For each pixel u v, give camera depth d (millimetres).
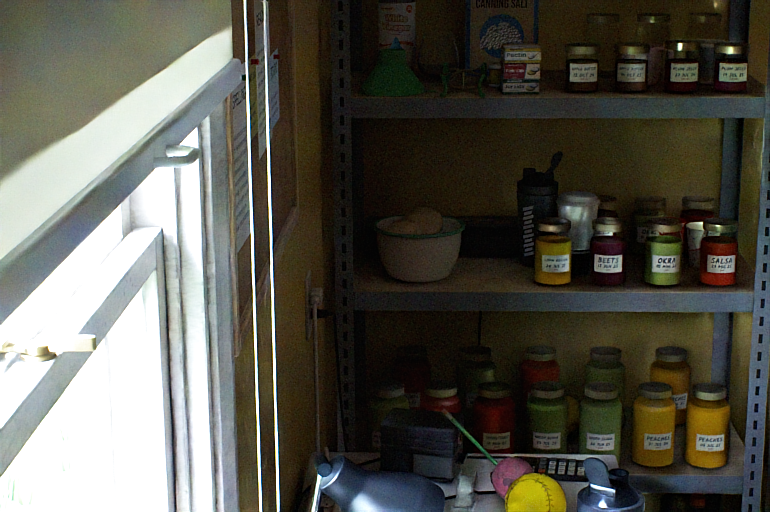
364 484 1700
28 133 765
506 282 3093
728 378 3458
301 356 2592
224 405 1619
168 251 1526
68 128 846
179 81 1196
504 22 3192
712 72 3038
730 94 2937
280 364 2264
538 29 3316
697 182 3389
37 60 781
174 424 1574
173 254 1526
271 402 2149
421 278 3075
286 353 2348
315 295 2660
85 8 885
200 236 1532
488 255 3312
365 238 3282
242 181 1730
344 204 2991
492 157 3395
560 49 3325
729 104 2908
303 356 2628
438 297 3035
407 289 3047
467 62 3218
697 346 3488
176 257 1527
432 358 3525
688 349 3491
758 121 3347
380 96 2949
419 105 2935
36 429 1061
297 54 2505
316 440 2703
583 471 2487
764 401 3058
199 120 1244
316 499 1708
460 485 2364
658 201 3260
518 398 3541
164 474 1555
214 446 1615
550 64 3335
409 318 3502
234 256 1623
